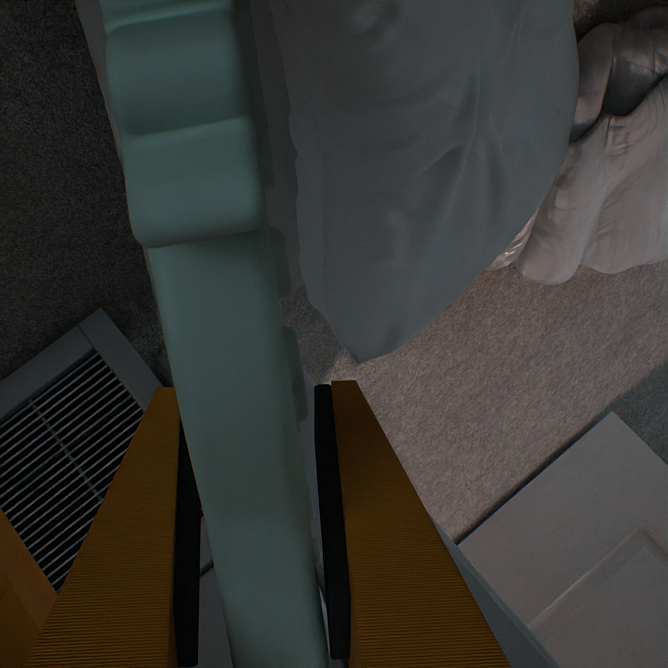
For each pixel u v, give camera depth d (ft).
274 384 0.386
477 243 5.046
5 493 5.144
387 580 0.432
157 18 0.334
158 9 0.333
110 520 0.455
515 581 9.333
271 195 5.070
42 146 4.868
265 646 0.453
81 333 5.464
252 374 0.382
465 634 0.412
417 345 7.540
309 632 0.454
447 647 0.408
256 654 0.454
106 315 5.494
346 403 0.511
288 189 5.085
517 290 7.926
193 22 0.324
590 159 6.616
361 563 0.438
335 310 4.862
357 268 4.662
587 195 6.767
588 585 9.300
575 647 9.062
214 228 0.325
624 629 9.086
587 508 9.543
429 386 7.928
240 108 0.327
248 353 0.378
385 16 3.944
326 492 0.476
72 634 0.411
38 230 5.105
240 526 0.428
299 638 0.454
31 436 5.389
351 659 0.447
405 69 4.088
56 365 5.401
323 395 0.517
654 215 7.199
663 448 11.343
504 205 4.950
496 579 9.356
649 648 9.002
